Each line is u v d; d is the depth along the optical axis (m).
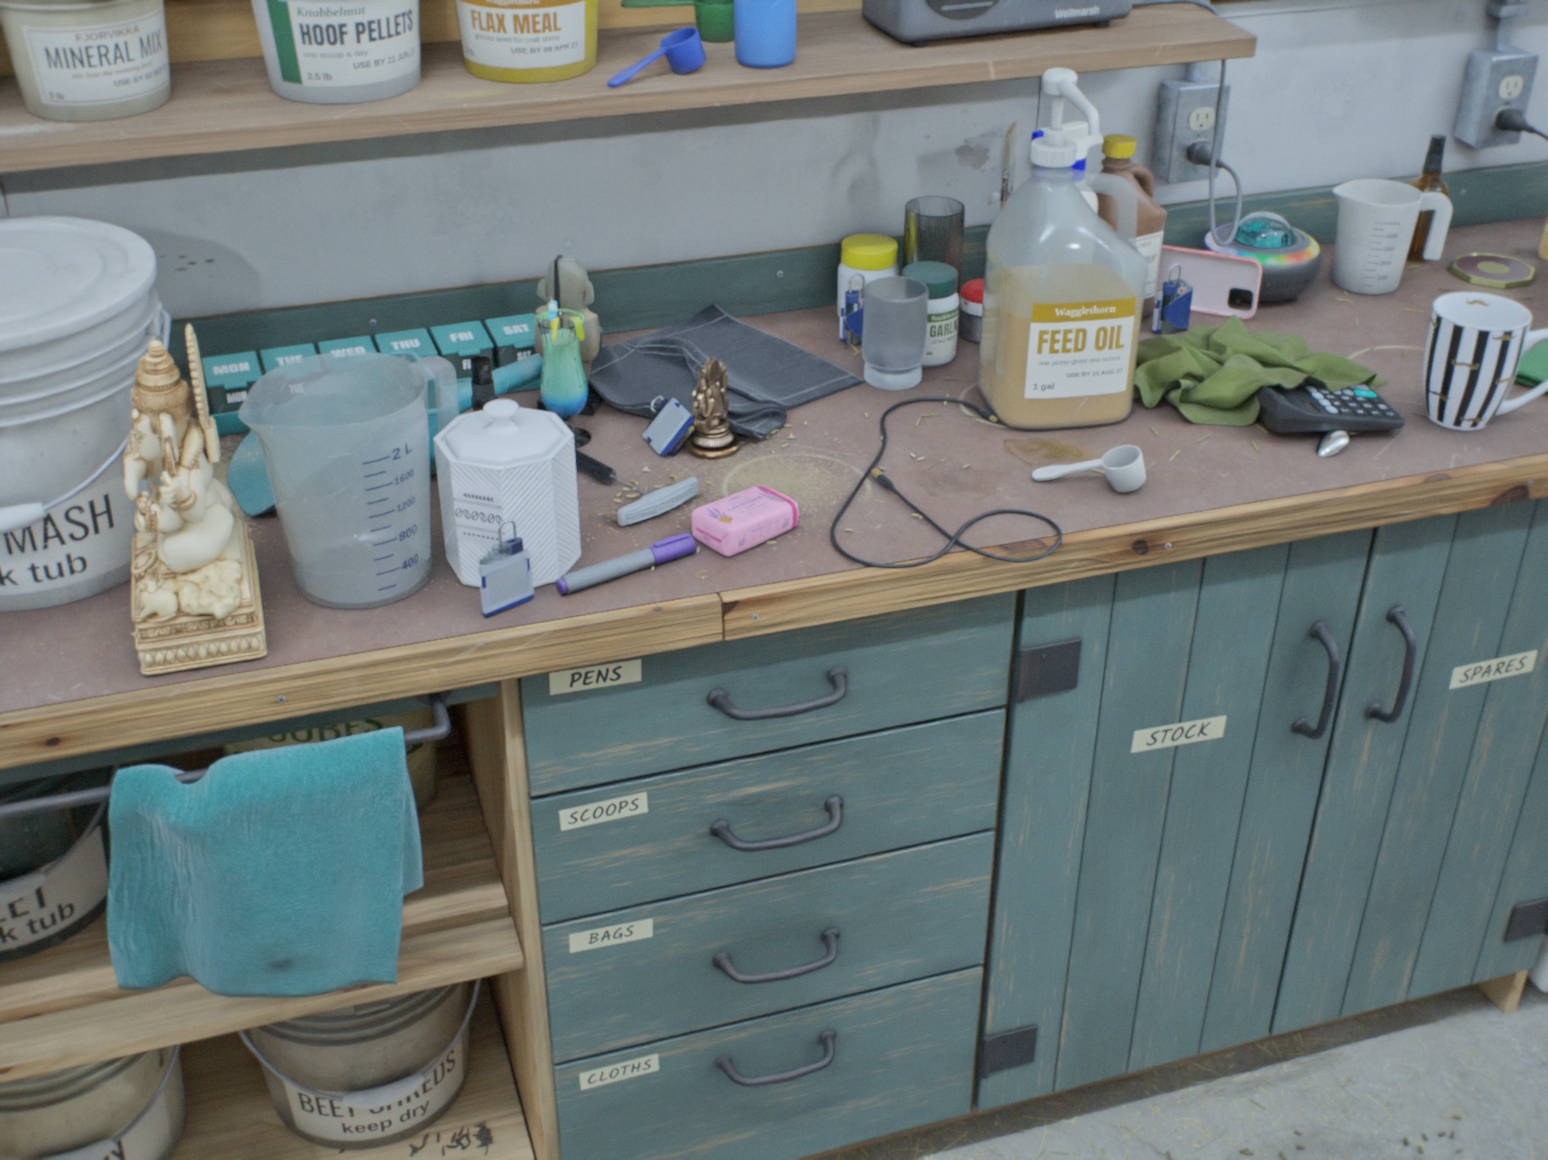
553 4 1.710
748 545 1.667
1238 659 1.874
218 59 1.816
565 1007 1.824
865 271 2.073
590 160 1.995
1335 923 2.154
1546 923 2.284
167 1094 2.027
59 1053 1.695
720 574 1.639
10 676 1.494
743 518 1.662
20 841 1.728
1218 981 2.139
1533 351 2.036
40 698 1.467
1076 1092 2.283
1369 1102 2.272
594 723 1.652
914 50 1.859
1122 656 1.819
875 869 1.863
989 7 1.857
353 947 1.609
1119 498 1.765
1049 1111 2.257
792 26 1.785
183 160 1.858
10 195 1.822
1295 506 1.757
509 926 1.846
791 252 2.116
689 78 1.768
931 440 1.868
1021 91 2.119
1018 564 1.684
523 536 1.583
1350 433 1.865
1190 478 1.801
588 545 1.682
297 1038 1.962
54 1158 1.920
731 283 2.111
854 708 1.742
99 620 1.567
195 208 1.886
